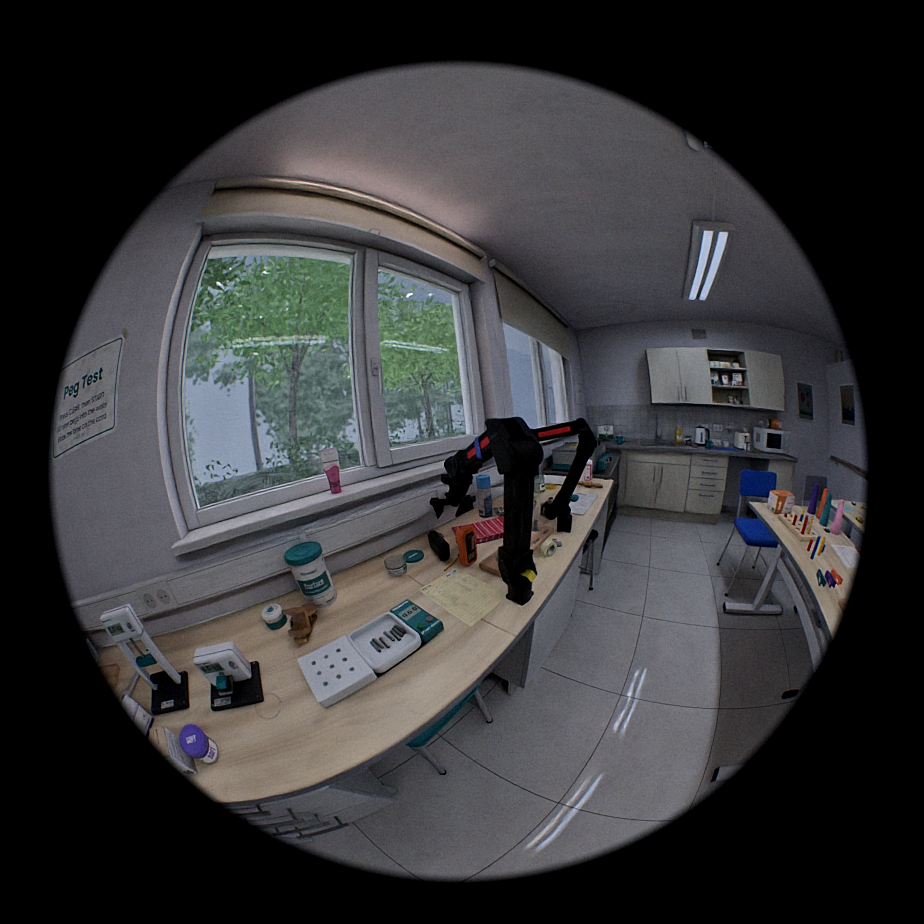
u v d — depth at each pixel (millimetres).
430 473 934
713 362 1403
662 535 1767
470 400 1303
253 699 178
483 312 1202
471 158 377
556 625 812
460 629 455
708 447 1529
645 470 2102
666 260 799
